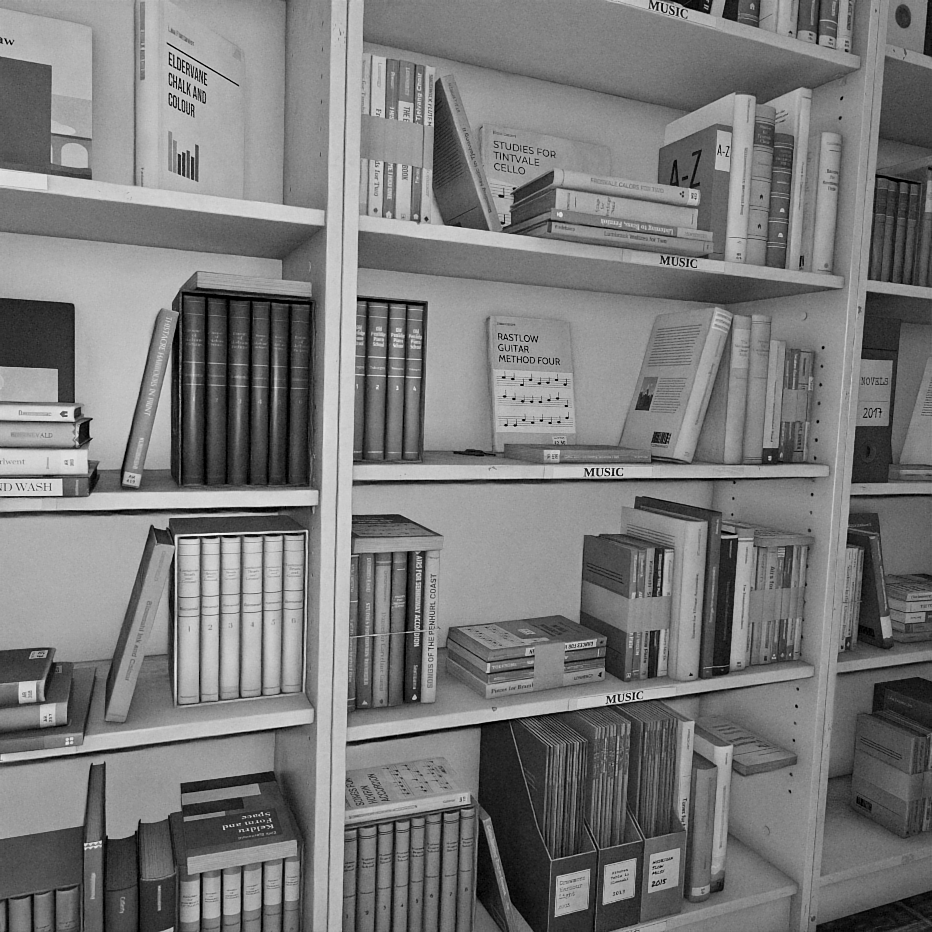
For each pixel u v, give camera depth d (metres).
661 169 1.225
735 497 1.430
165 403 1.096
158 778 1.140
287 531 0.965
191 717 0.909
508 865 1.231
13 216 0.906
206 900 0.958
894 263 1.320
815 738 1.268
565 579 1.376
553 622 1.222
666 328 1.234
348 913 1.022
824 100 1.248
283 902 1.010
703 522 1.157
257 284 0.886
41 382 1.007
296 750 1.052
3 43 0.962
